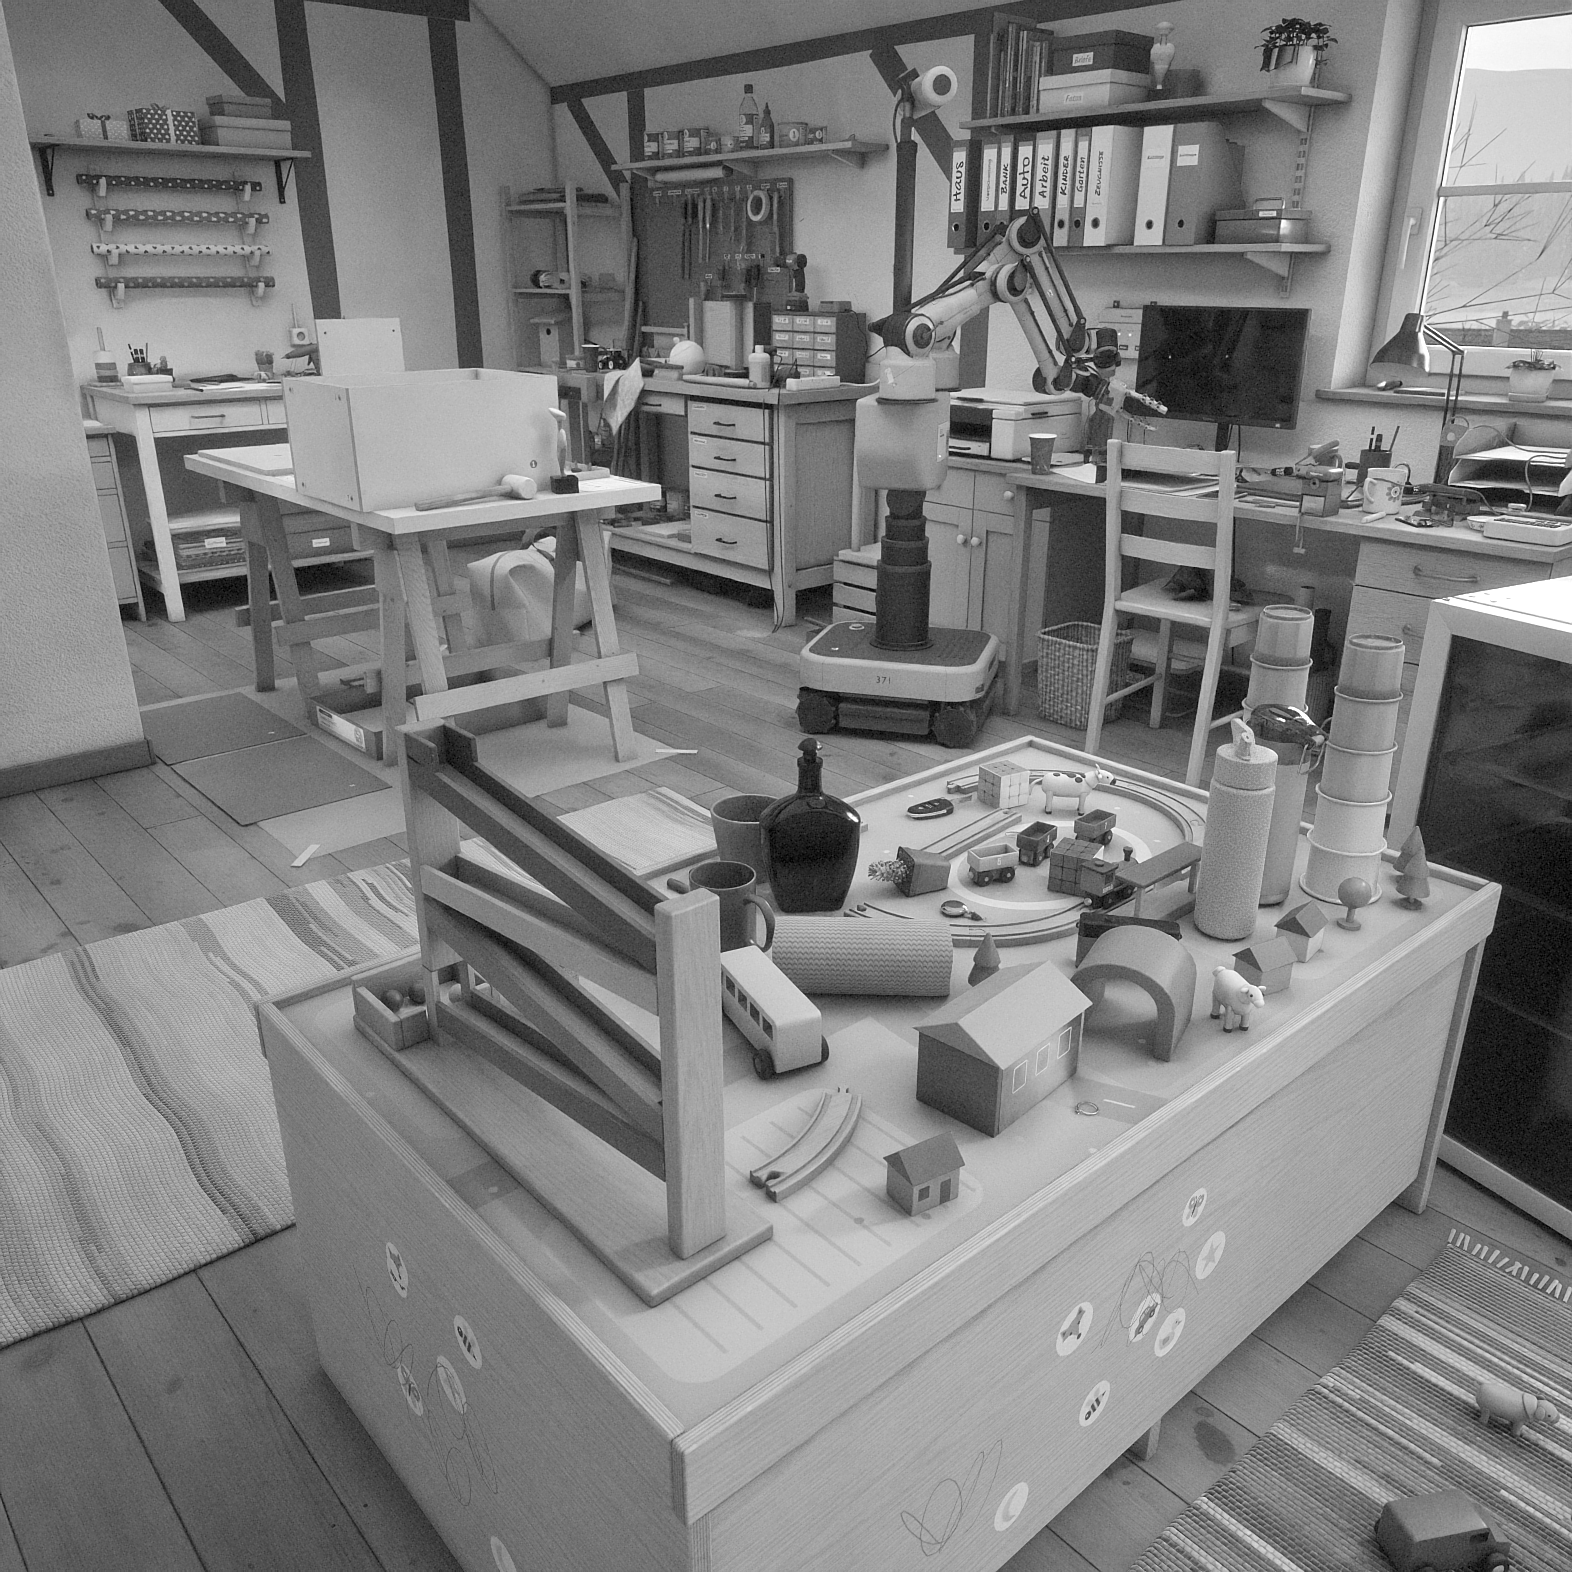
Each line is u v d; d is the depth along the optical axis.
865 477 3.639
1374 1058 1.641
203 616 5.231
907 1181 1.130
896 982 1.459
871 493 5.182
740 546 5.129
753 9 4.914
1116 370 4.274
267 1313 1.734
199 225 5.380
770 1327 1.022
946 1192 1.155
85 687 3.497
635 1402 0.938
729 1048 1.389
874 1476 1.111
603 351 6.147
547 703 4.019
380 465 3.058
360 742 3.728
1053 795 1.980
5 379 3.182
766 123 5.029
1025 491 3.805
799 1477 1.034
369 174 5.768
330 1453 1.529
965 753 3.749
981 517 4.261
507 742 3.824
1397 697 1.627
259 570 4.080
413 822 1.268
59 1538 1.426
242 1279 1.792
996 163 4.057
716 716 4.057
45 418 3.261
